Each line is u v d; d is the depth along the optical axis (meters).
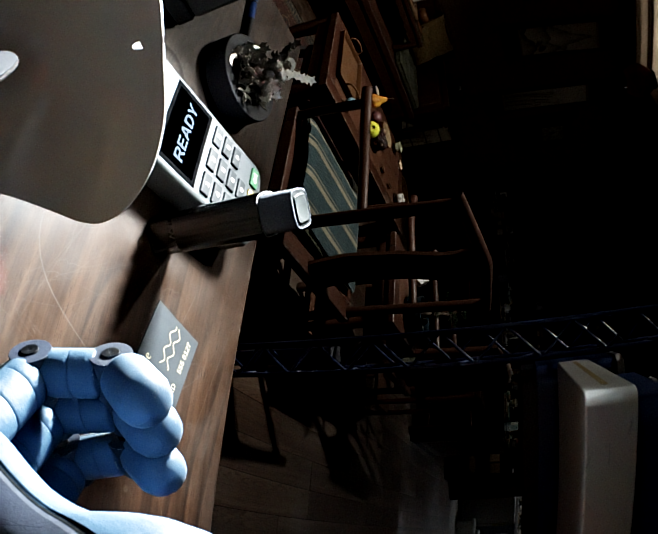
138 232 0.327
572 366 0.537
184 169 0.335
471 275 1.450
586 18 3.369
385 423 3.523
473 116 4.596
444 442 4.121
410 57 3.715
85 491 0.244
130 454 0.114
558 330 6.490
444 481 5.587
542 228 6.049
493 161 5.114
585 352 0.644
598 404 0.323
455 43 3.875
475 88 4.285
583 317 0.651
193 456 0.347
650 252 4.891
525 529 0.619
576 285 6.429
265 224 0.304
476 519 6.489
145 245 0.333
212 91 0.425
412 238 1.843
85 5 0.163
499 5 3.458
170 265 0.357
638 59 3.473
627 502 0.300
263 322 1.920
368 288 2.351
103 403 0.115
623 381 0.348
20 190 0.207
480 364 0.702
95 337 0.277
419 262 1.436
